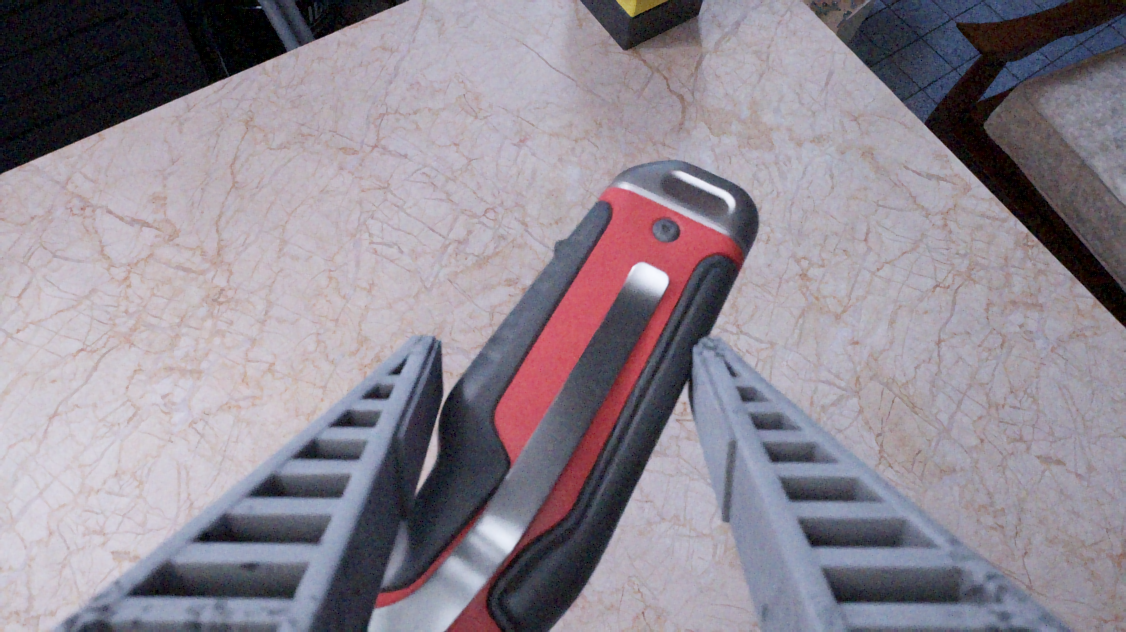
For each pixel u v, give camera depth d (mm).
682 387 140
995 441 491
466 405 133
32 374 461
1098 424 501
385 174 533
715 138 566
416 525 126
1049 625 75
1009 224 556
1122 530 475
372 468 101
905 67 1832
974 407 499
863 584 84
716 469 118
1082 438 496
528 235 523
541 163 546
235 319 484
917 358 509
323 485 101
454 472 129
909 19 1892
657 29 591
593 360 135
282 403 466
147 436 452
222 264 498
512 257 515
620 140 559
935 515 470
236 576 84
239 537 93
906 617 76
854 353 507
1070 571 463
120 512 435
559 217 530
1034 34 1213
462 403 134
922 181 565
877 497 96
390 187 529
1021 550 465
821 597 78
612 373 134
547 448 127
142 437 452
